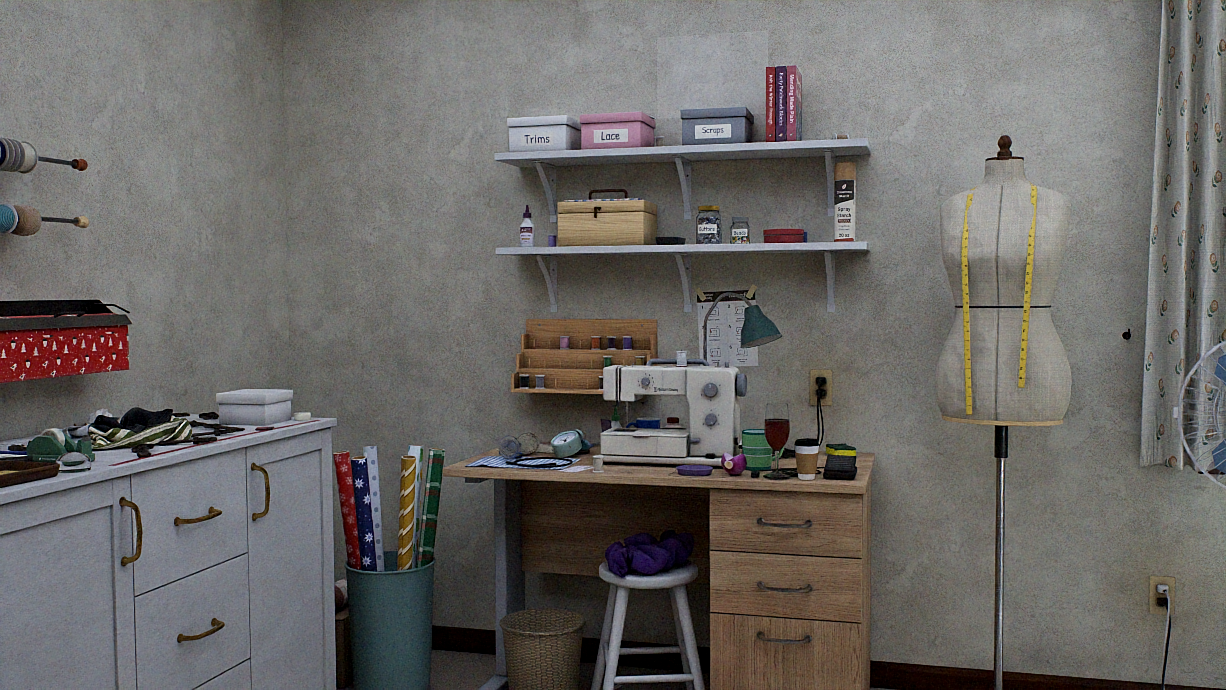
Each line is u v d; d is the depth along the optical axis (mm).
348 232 3993
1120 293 3332
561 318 3798
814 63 3532
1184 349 3177
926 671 3527
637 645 3777
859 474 3117
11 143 2699
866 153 3468
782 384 3612
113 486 2361
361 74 3948
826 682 3023
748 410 3645
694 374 3246
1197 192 3196
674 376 3275
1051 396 3033
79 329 2881
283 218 4037
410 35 3891
